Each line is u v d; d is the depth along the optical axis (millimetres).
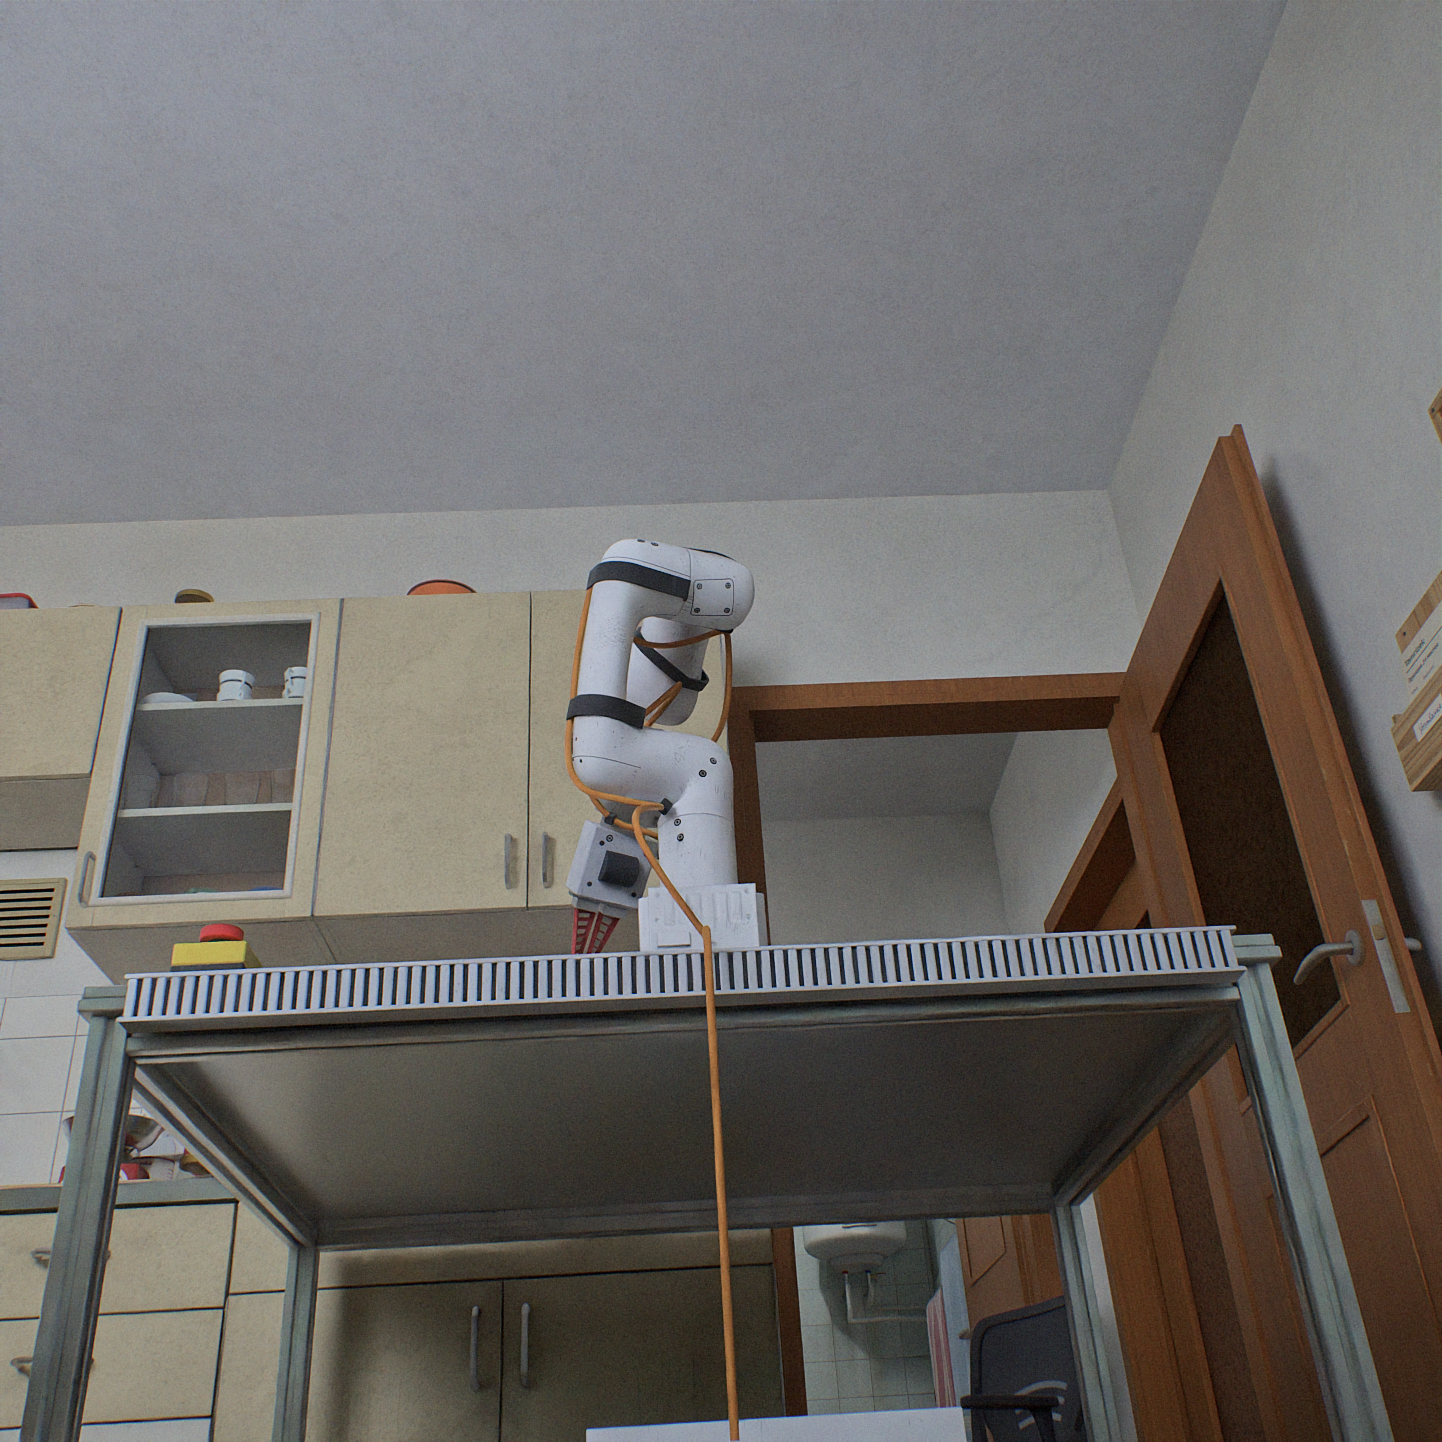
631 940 2889
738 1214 2047
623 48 2581
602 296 3058
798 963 1343
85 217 2819
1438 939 2194
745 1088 1636
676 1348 2081
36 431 3300
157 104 2623
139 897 2722
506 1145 1774
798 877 5013
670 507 3633
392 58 2572
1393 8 2218
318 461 3435
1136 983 1358
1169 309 3178
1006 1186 2073
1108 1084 1700
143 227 2846
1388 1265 2127
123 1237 2146
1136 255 3045
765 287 3062
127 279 2951
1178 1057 1545
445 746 2903
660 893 1435
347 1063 1492
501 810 2832
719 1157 1206
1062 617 3481
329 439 3375
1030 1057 1599
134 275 2944
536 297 3051
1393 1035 2070
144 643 3021
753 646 3424
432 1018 1333
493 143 2730
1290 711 2366
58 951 3008
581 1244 2151
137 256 2904
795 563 3550
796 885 4997
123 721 2912
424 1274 2126
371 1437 2016
